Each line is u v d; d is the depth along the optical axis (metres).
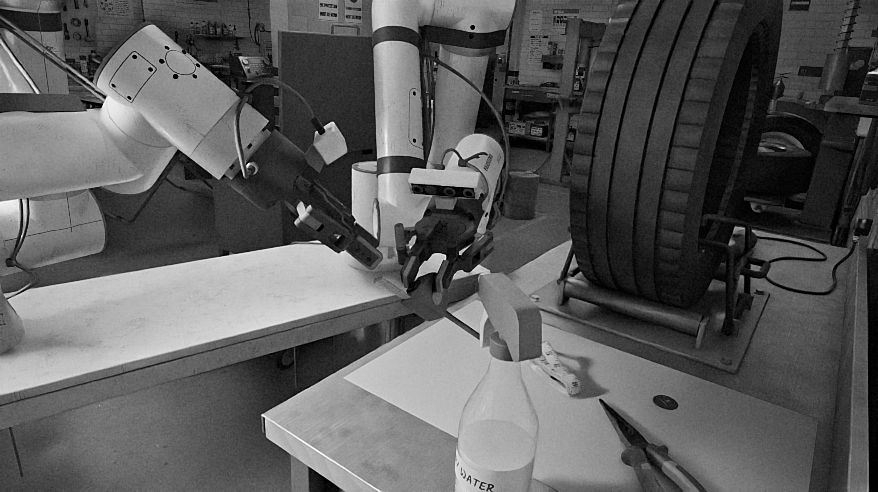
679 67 0.789
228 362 0.906
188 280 1.085
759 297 1.204
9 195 0.495
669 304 1.006
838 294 1.264
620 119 0.830
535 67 8.615
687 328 0.971
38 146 0.495
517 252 4.001
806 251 1.549
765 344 1.018
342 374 0.855
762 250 1.537
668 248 0.856
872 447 0.784
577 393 0.838
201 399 2.195
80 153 0.523
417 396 0.810
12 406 0.735
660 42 0.813
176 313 0.955
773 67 1.122
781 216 3.046
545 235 4.411
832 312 1.168
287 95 1.992
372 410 0.774
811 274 1.378
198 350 0.866
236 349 0.907
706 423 0.785
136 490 1.742
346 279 1.130
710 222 1.278
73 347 0.836
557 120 5.909
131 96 0.501
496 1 0.912
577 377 0.880
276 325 0.937
